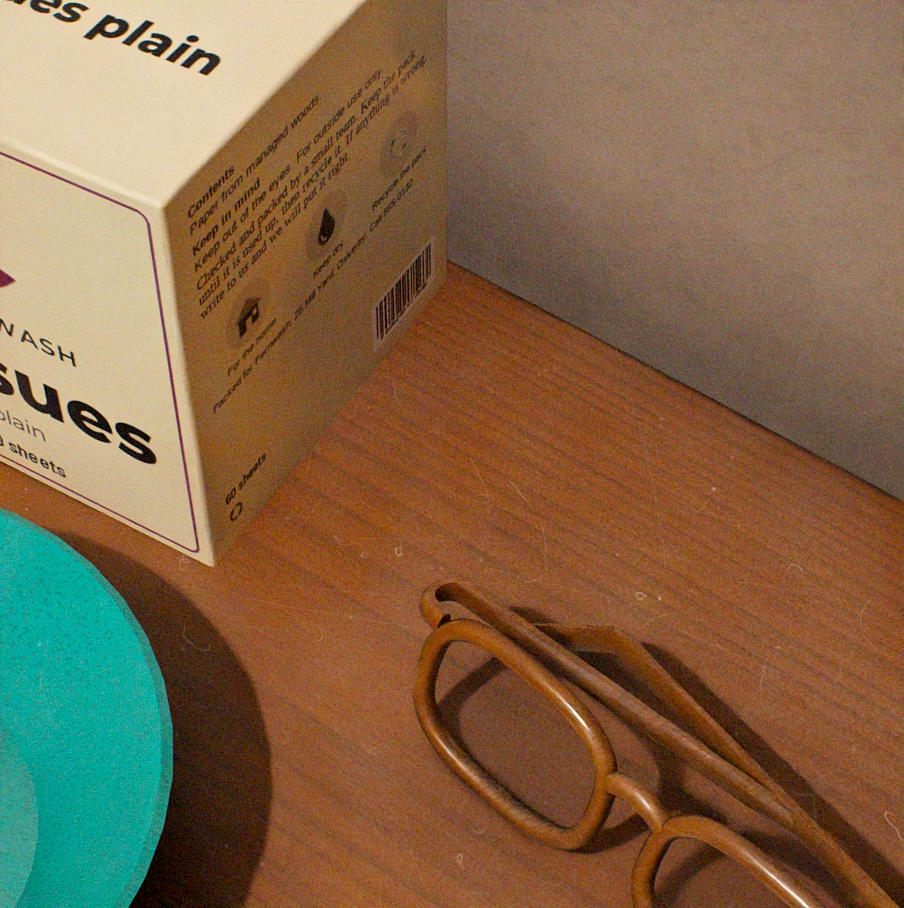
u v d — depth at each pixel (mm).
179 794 453
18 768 450
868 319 497
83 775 436
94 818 426
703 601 486
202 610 484
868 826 447
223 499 479
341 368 510
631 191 521
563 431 518
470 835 447
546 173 537
